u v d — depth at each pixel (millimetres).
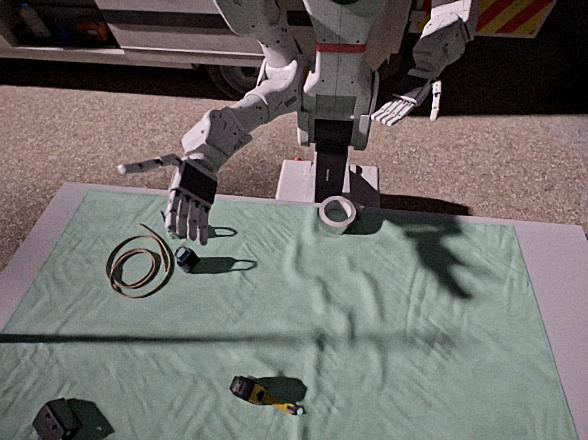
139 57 2082
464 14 720
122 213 938
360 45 669
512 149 2123
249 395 610
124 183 2041
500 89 2483
